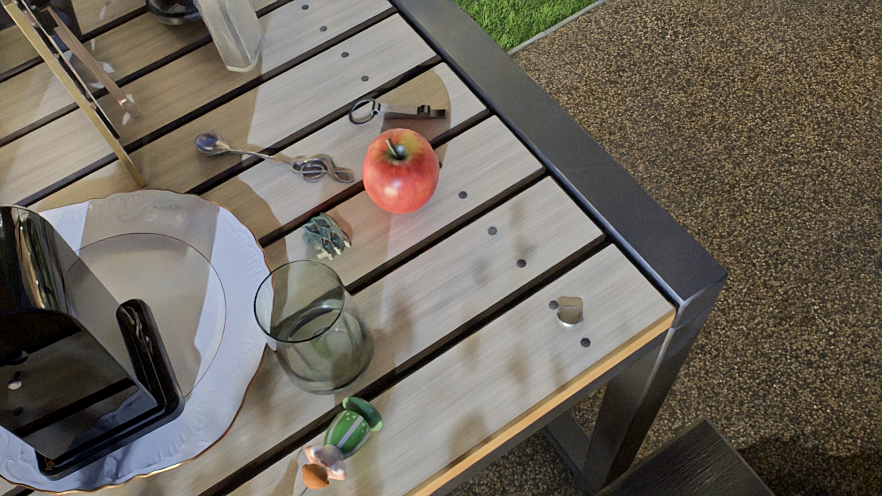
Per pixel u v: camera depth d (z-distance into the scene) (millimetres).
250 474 561
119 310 568
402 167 601
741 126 1588
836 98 1604
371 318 602
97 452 536
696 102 1629
